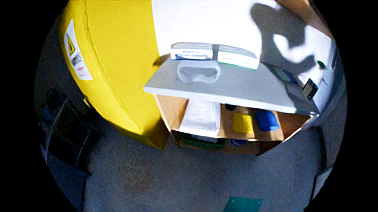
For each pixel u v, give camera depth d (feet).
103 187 1.764
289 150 2.570
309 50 0.846
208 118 2.221
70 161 1.232
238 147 2.957
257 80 1.201
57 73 1.293
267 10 0.879
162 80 1.229
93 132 3.550
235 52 1.367
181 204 1.932
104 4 0.427
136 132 2.167
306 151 2.050
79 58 0.691
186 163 2.987
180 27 1.662
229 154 3.102
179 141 3.259
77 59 0.709
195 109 2.407
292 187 1.212
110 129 3.809
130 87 1.471
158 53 2.151
